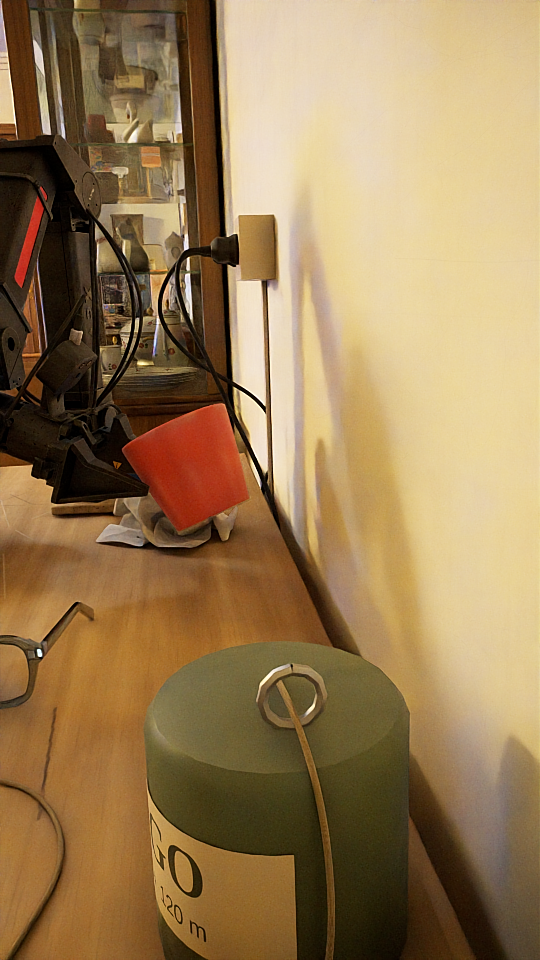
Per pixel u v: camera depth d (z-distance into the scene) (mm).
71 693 516
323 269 625
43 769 434
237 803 256
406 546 436
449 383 351
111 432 778
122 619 632
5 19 1524
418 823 448
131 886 346
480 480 321
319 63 594
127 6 2236
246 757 263
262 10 890
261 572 728
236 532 854
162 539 813
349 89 505
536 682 281
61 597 683
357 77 483
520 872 307
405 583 443
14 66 1545
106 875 353
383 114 431
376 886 278
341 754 264
